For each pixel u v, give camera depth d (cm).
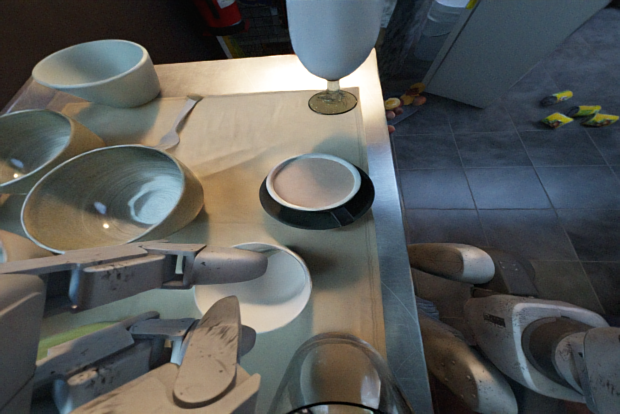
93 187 22.4
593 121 111.3
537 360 22.1
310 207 17.3
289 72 32.4
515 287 29.0
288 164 19.3
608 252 89.7
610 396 15.0
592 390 16.1
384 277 19.2
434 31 130.0
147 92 30.3
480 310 28.5
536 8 78.8
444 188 108.6
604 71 130.0
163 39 61.7
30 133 26.2
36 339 5.6
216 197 24.4
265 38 96.7
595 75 129.3
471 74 111.7
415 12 105.3
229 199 24.1
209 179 25.5
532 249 92.9
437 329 38.5
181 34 69.3
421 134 123.8
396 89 140.6
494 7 84.4
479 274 31.8
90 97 27.7
